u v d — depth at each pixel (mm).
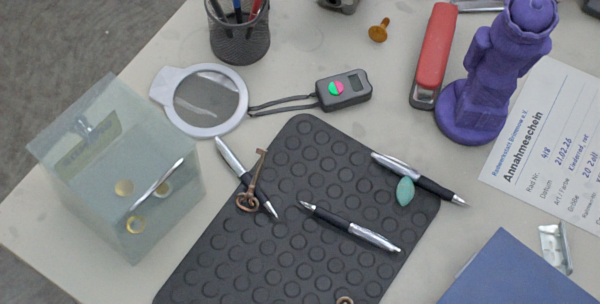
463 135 1178
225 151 1171
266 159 1180
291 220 1144
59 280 1114
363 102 1221
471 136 1179
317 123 1203
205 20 1275
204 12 1281
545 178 1174
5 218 1149
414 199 1157
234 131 1202
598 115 1213
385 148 1192
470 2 1285
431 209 1152
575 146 1193
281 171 1173
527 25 956
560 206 1157
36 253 1129
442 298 1020
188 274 1114
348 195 1159
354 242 1132
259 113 1211
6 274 1908
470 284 1028
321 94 1203
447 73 1241
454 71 1242
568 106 1219
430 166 1182
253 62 1243
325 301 1100
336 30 1269
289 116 1212
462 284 1027
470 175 1177
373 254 1126
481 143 1185
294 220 1144
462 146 1194
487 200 1162
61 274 1118
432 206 1153
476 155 1189
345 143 1190
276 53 1253
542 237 1139
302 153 1184
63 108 2076
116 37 2157
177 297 1102
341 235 1136
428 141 1197
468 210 1156
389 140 1197
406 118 1211
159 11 2188
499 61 1029
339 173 1172
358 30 1270
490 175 1175
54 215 1151
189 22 1274
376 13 1282
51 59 2130
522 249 1045
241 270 1116
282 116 1212
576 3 1290
